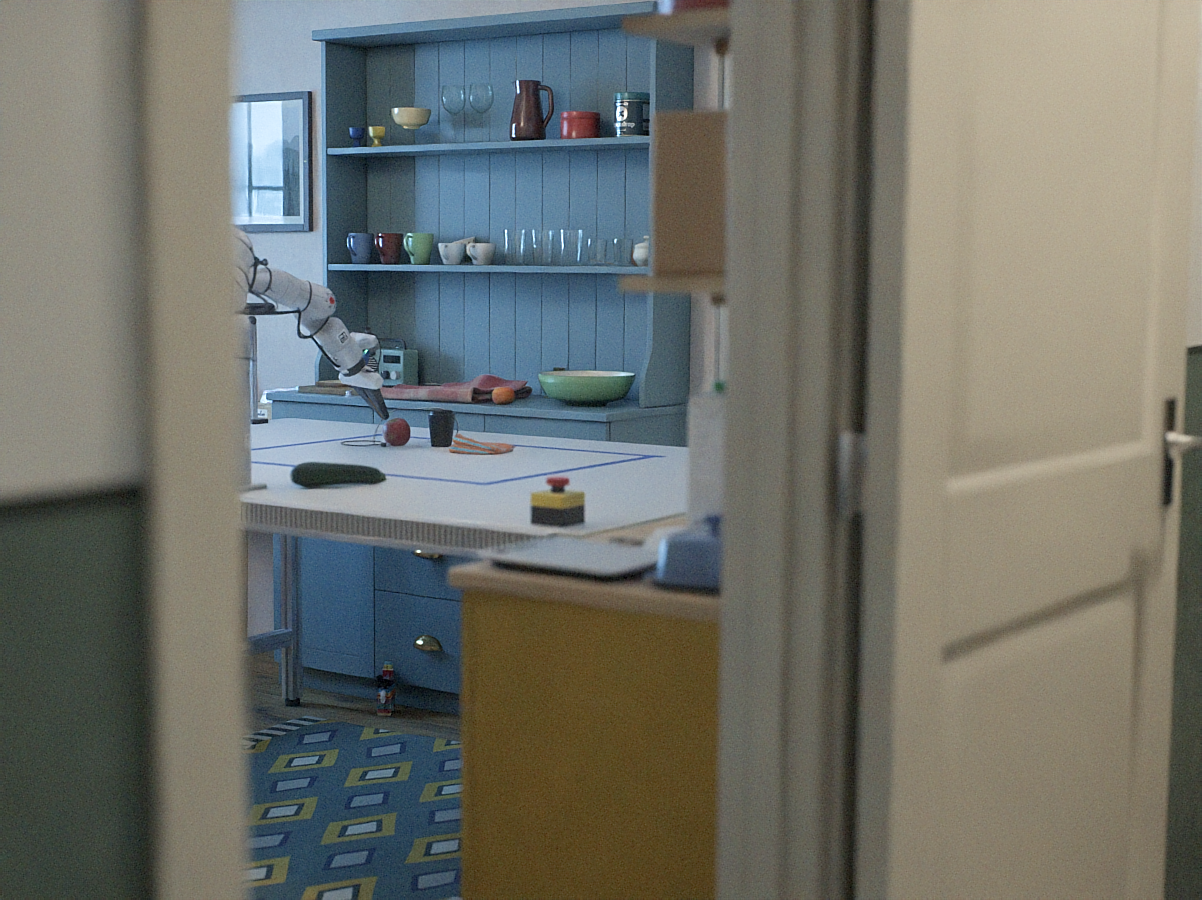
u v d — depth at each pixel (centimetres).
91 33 101.3
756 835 190.8
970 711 199.6
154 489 106.1
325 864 373.6
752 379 188.0
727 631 192.2
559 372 496.3
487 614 223.4
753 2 184.3
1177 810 309.1
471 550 303.2
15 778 100.1
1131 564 235.2
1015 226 200.3
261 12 572.6
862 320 186.8
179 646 108.3
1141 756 243.3
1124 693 237.5
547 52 510.5
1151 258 236.0
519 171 519.3
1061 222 210.4
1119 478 229.7
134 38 104.0
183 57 105.6
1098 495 224.4
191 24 106.0
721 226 203.7
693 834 209.1
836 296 184.0
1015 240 200.6
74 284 101.4
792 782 189.3
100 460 103.8
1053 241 208.9
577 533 294.4
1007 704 207.5
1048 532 212.6
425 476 370.5
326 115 534.6
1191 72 240.5
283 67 569.3
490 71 522.1
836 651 188.0
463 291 534.2
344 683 522.4
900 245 179.4
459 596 491.8
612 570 214.6
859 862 187.8
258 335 584.9
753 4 184.3
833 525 186.8
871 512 183.7
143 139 104.2
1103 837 235.0
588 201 506.9
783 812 190.0
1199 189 296.2
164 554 106.8
